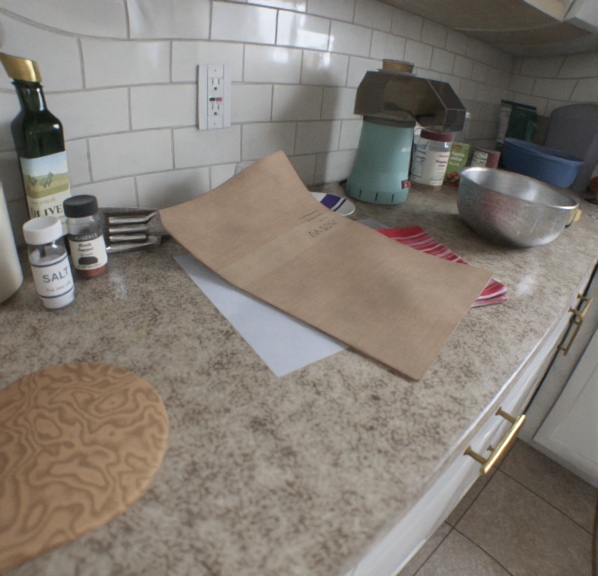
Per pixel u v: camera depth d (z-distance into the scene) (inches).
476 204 27.22
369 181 33.74
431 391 14.86
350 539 9.77
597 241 32.88
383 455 12.21
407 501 10.90
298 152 35.15
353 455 12.13
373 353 16.28
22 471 9.85
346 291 20.27
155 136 25.63
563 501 47.52
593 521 45.99
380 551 14.82
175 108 25.67
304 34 29.73
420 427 13.29
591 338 42.59
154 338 16.23
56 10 18.59
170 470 11.12
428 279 21.22
